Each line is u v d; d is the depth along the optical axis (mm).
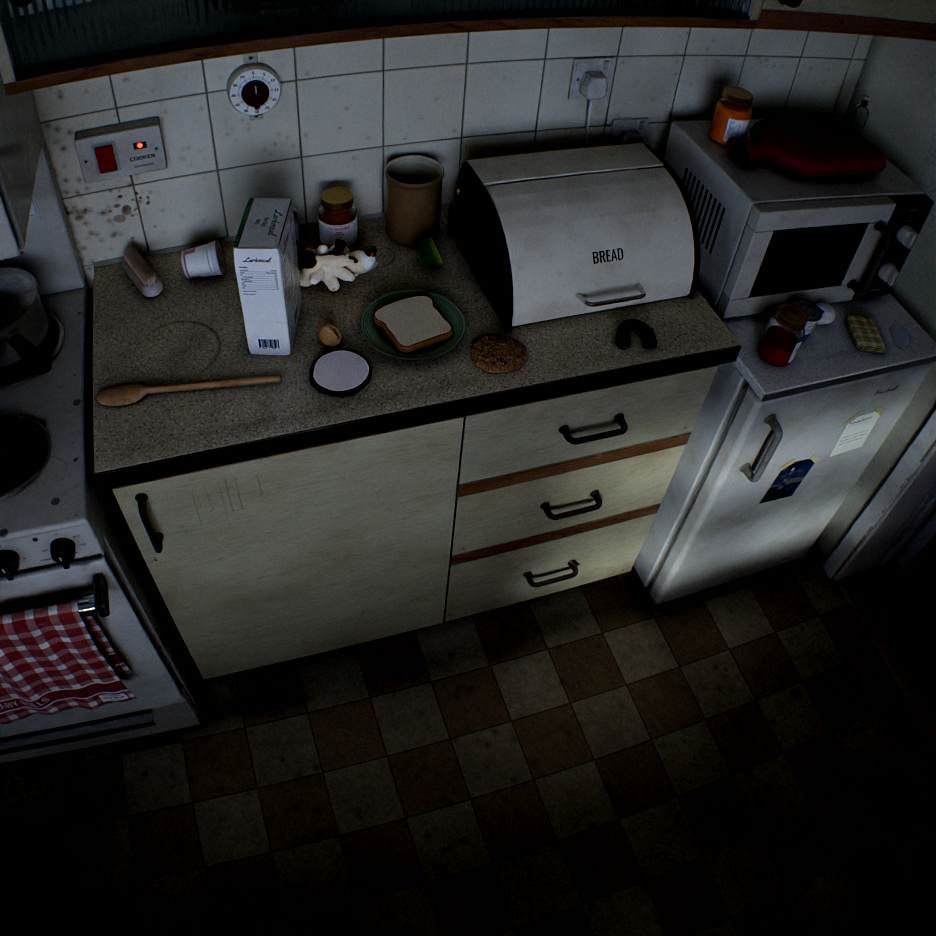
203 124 1287
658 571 1954
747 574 2034
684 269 1379
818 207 1322
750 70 1521
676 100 1535
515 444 1412
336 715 1802
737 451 1510
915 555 2051
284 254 1163
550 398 1340
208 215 1427
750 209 1321
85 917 1448
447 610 1824
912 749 1761
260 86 1232
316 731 1774
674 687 1879
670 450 1594
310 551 1471
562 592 2048
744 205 1333
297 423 1184
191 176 1355
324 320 1337
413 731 1786
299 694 1832
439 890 1549
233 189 1403
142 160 1260
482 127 1463
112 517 1269
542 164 1361
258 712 1795
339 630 1742
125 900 1483
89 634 1172
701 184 1448
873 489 1881
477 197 1321
